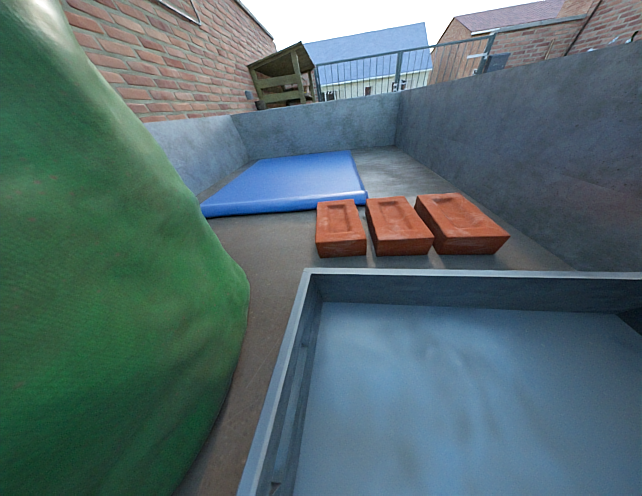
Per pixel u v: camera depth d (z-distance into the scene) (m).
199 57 1.361
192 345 0.172
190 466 0.179
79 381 0.094
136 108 0.898
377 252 0.377
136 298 0.132
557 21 2.867
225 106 1.624
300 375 0.186
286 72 2.882
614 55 0.248
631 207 0.244
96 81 0.129
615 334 0.220
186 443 0.163
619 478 0.143
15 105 0.088
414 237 0.341
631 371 0.192
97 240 0.112
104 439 0.109
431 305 0.273
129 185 0.134
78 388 0.093
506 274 0.196
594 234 0.283
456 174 0.612
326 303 0.299
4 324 0.075
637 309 0.219
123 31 0.873
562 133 0.313
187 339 0.168
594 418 0.169
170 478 0.151
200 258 0.224
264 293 0.343
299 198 0.604
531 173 0.370
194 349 0.174
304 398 0.191
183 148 0.808
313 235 0.481
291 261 0.407
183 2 1.255
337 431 0.181
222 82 1.613
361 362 0.226
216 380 0.193
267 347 0.263
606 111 0.259
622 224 0.254
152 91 0.984
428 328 0.250
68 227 0.098
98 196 0.115
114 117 0.129
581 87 0.284
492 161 0.462
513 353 0.216
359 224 0.398
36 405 0.080
